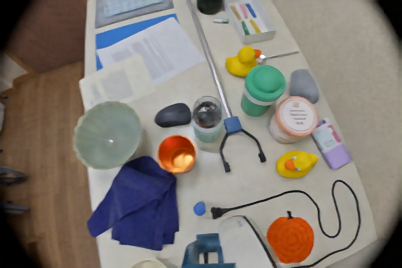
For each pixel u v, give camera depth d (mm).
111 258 402
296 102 421
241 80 538
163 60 560
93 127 438
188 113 488
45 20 1186
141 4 632
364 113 396
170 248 409
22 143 1438
